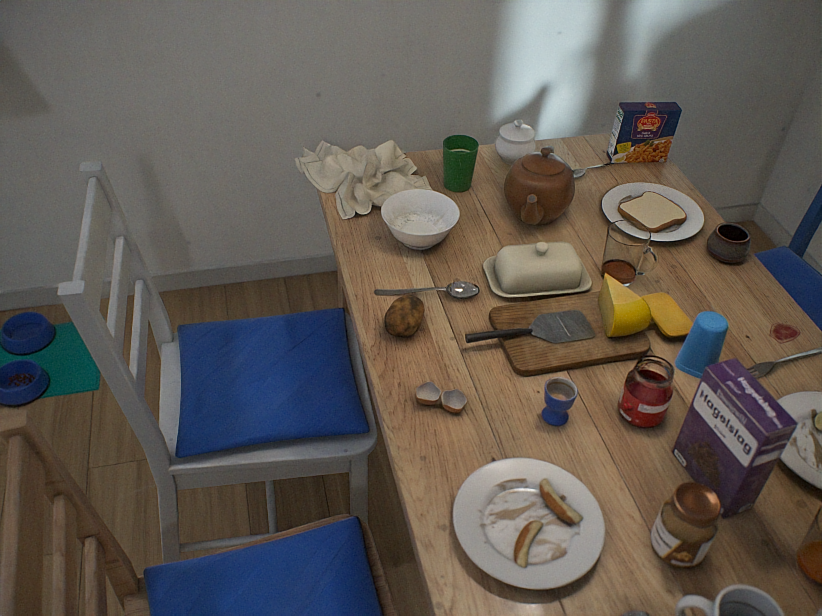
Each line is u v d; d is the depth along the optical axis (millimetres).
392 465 1199
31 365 2263
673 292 1493
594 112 2515
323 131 2338
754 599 958
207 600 1276
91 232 1352
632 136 1773
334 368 1652
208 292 2577
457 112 2400
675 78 2501
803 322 1445
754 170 2834
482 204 1681
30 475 1014
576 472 1183
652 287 1502
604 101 2496
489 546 1072
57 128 2149
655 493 1161
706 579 1063
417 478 1165
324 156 1780
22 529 941
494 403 1276
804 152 2687
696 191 1747
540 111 2466
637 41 2383
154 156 2267
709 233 1634
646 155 1811
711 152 2734
